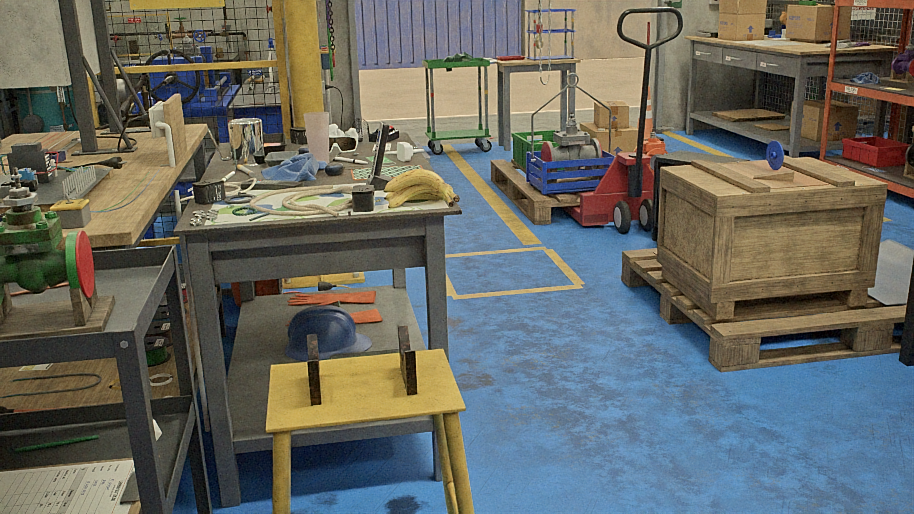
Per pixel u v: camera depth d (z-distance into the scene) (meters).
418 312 3.610
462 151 7.001
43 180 2.158
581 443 2.556
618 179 4.673
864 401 2.752
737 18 6.504
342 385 1.823
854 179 3.100
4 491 1.546
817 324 3.006
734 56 6.507
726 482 2.336
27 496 1.529
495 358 3.149
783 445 2.510
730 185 3.062
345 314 2.759
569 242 4.507
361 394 1.780
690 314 3.194
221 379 2.175
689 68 7.290
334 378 1.856
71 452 1.680
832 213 3.043
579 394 2.858
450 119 8.647
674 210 3.337
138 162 2.507
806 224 3.037
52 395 2.471
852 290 3.131
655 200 4.380
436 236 2.162
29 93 6.132
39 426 1.776
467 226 4.855
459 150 7.046
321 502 2.300
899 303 3.155
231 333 3.445
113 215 1.919
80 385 2.530
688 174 3.249
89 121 2.631
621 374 2.993
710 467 2.410
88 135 2.642
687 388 2.876
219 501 2.316
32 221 1.360
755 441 2.537
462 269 4.133
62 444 1.706
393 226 2.140
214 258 2.129
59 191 2.071
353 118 7.109
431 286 2.200
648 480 2.357
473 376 3.011
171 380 2.538
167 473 1.598
